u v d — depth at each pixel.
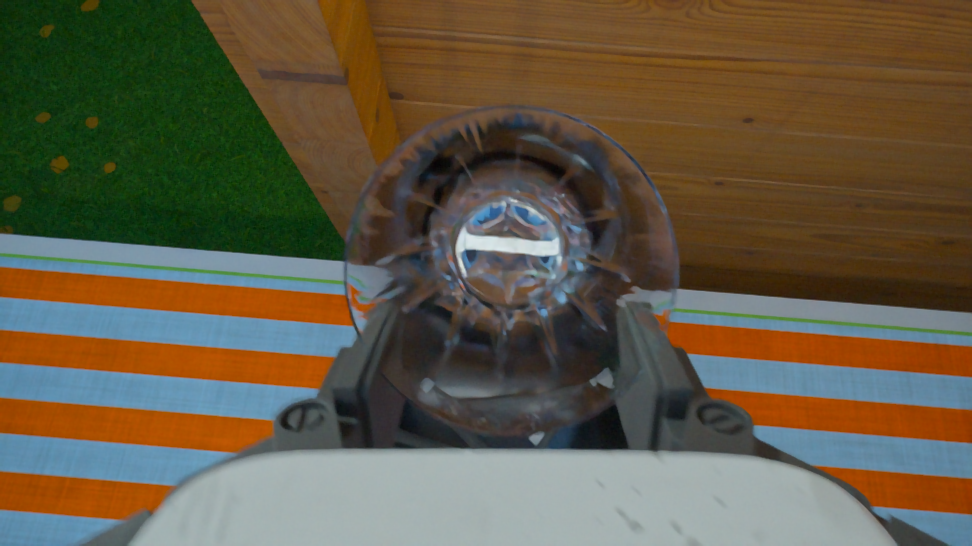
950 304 1.109
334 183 0.613
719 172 0.697
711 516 0.069
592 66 0.530
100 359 0.538
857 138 0.607
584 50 0.511
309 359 0.542
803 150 0.636
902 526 0.092
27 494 0.498
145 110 1.621
